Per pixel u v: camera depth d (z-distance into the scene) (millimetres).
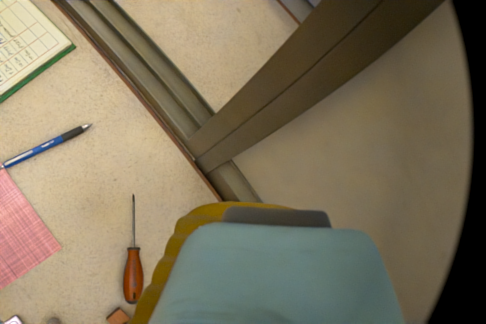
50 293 470
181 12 585
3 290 473
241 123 359
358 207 271
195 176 508
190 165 513
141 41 557
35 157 524
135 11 587
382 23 146
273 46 564
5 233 493
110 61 570
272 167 388
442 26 115
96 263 480
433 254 178
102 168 516
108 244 487
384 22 144
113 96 546
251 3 590
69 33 578
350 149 253
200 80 549
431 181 168
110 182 510
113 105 542
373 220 255
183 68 555
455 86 121
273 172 391
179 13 584
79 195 507
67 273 478
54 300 467
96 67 560
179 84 535
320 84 226
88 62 562
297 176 350
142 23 580
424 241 189
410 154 185
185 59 560
